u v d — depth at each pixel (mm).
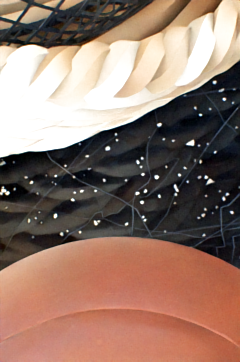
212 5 316
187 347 134
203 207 293
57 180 304
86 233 294
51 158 308
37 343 135
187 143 305
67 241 294
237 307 149
